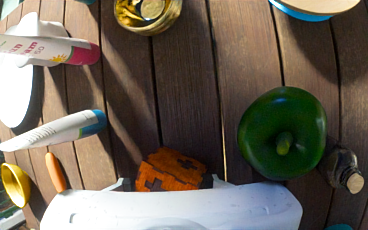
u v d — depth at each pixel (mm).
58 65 297
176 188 200
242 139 162
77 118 226
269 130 153
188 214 139
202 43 237
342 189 207
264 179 235
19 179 312
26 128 339
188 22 238
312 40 202
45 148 327
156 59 253
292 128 149
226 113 239
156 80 256
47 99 311
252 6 216
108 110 279
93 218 133
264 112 151
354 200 202
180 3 208
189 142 254
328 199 214
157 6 222
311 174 219
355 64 188
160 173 202
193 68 243
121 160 283
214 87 239
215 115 243
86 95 286
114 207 146
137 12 227
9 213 1159
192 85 245
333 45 201
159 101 258
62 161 318
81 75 285
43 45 169
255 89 228
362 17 175
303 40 205
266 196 152
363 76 186
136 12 226
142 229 110
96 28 271
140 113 267
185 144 256
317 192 218
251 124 156
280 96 147
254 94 228
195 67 242
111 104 277
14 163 374
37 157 339
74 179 315
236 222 110
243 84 230
